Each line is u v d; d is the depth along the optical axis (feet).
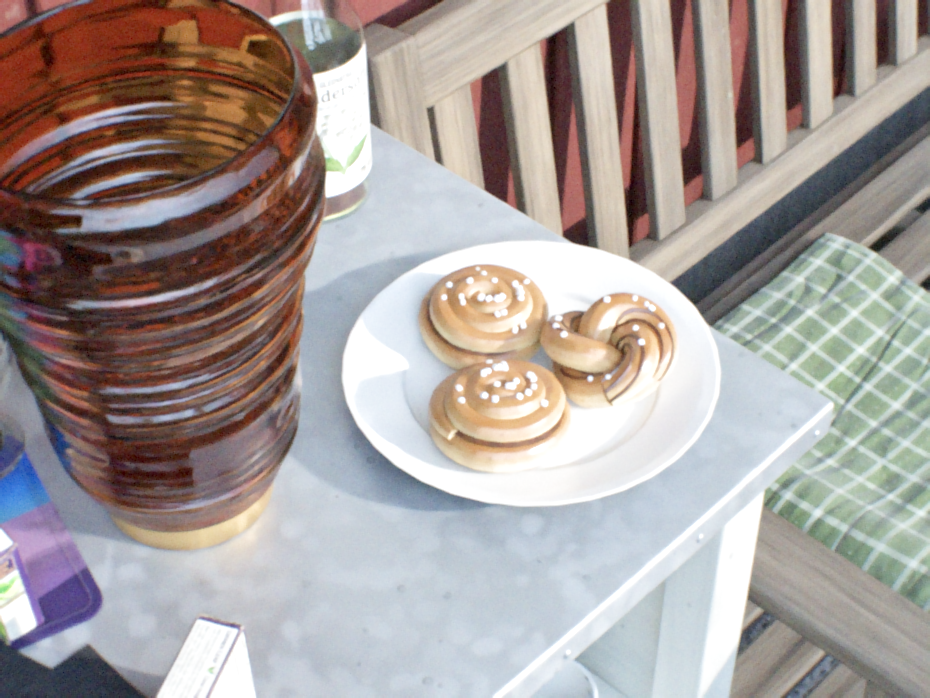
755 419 3.639
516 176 5.055
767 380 3.721
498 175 5.484
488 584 3.338
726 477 3.525
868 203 6.398
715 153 5.701
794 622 4.255
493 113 5.299
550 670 3.262
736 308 5.947
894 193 6.440
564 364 3.611
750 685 4.911
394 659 3.214
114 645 3.236
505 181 5.529
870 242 6.293
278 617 3.285
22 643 3.225
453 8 4.580
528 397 3.475
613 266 3.889
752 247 7.115
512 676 3.184
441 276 3.878
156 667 3.200
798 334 5.812
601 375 3.571
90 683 3.164
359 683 3.175
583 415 3.625
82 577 3.341
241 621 3.278
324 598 3.317
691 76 6.054
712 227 5.804
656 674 4.371
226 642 2.952
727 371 3.741
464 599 3.313
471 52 4.650
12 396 3.708
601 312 3.656
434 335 3.704
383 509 3.476
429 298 3.756
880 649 4.146
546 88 5.503
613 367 3.597
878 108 6.321
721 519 3.516
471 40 4.632
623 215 5.460
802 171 6.090
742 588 4.113
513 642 3.239
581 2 4.895
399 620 3.279
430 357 3.752
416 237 4.064
